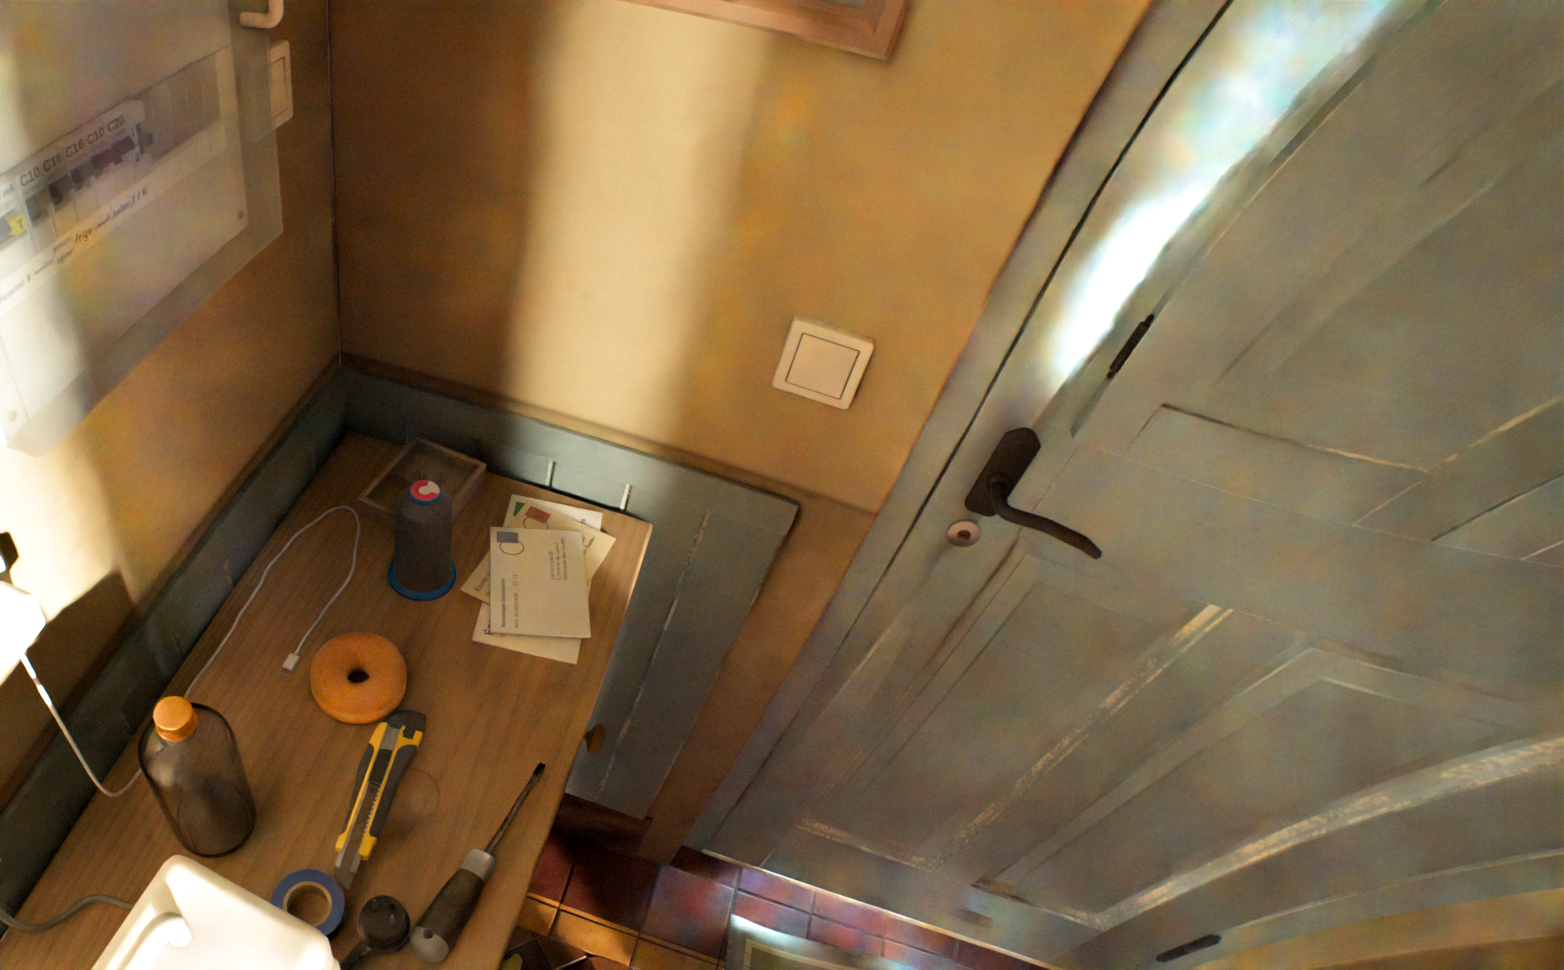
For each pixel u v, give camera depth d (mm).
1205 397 685
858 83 607
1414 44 498
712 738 1297
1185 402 695
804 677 1195
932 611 1019
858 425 832
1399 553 724
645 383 904
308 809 772
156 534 781
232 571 932
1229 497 749
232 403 837
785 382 822
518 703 850
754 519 954
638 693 1277
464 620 913
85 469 649
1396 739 863
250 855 741
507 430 1009
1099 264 661
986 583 963
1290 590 788
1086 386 740
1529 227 540
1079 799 1136
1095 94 546
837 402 812
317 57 748
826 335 768
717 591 1063
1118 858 1192
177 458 774
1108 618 910
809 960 1505
